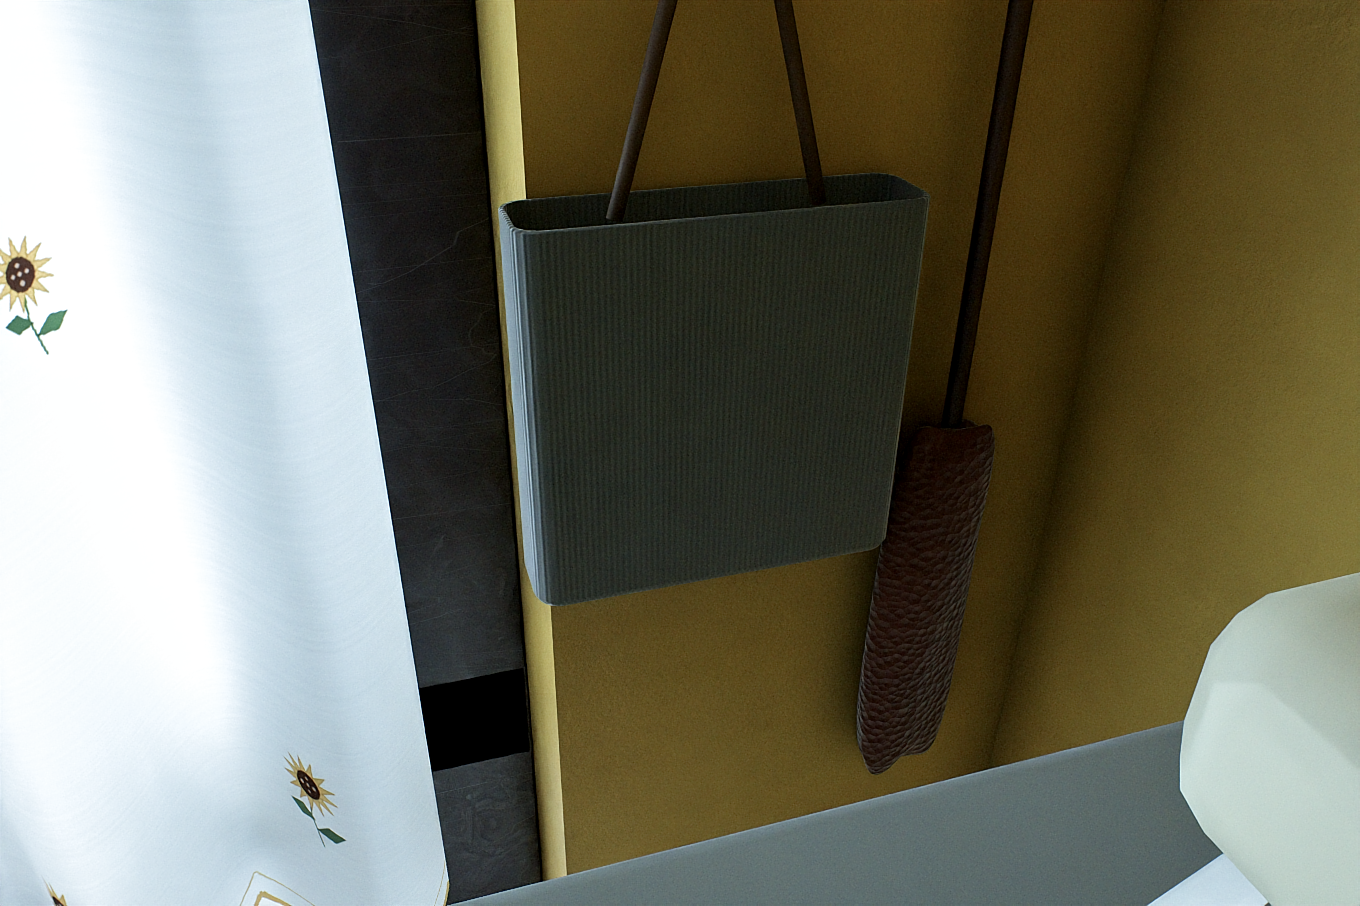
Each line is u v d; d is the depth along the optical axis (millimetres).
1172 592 585
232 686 635
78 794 549
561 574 526
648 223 452
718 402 505
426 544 701
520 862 881
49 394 496
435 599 725
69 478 514
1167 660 596
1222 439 534
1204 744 58
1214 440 539
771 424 521
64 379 504
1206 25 507
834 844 137
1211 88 510
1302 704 52
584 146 477
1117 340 599
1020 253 579
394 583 593
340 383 509
